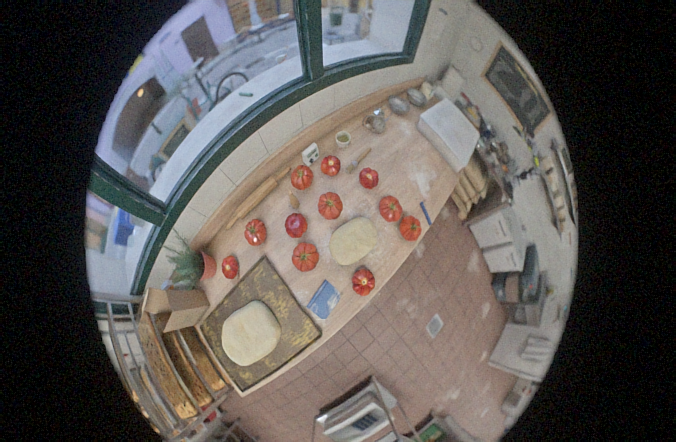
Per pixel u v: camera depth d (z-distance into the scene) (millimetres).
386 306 1464
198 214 537
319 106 635
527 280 740
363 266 660
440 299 1459
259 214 705
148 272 372
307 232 689
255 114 452
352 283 647
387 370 1312
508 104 499
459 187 1482
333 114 708
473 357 1238
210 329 583
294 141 677
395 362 1332
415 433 550
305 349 571
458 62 732
